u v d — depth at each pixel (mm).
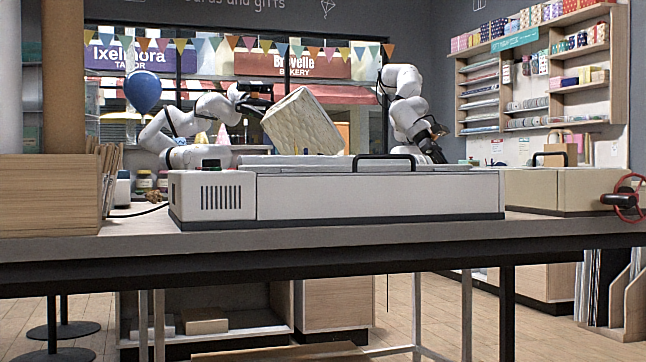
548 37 4913
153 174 3592
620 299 3567
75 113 1018
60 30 1002
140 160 3568
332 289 3337
